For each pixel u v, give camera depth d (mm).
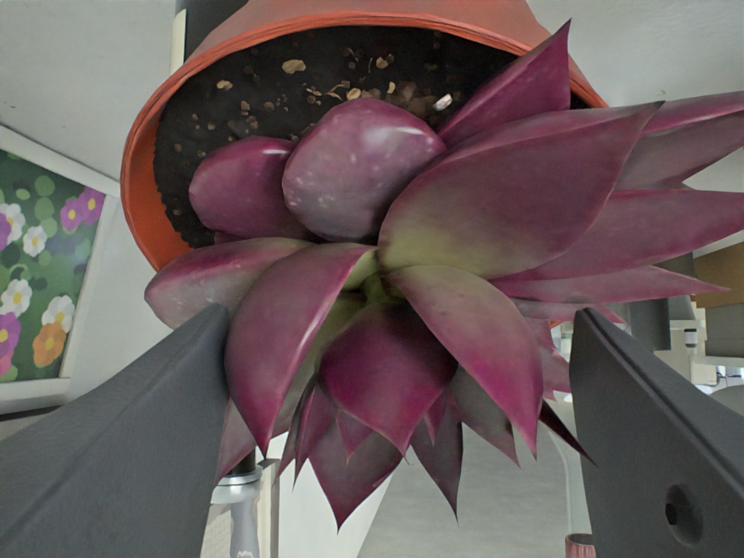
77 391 585
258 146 92
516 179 70
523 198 73
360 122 77
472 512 2824
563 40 72
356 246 86
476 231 83
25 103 381
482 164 68
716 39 301
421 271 82
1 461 52
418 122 79
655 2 268
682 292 102
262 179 95
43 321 502
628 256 90
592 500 80
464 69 95
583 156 63
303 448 90
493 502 2998
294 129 107
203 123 107
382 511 2849
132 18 282
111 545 58
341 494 111
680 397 62
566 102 82
